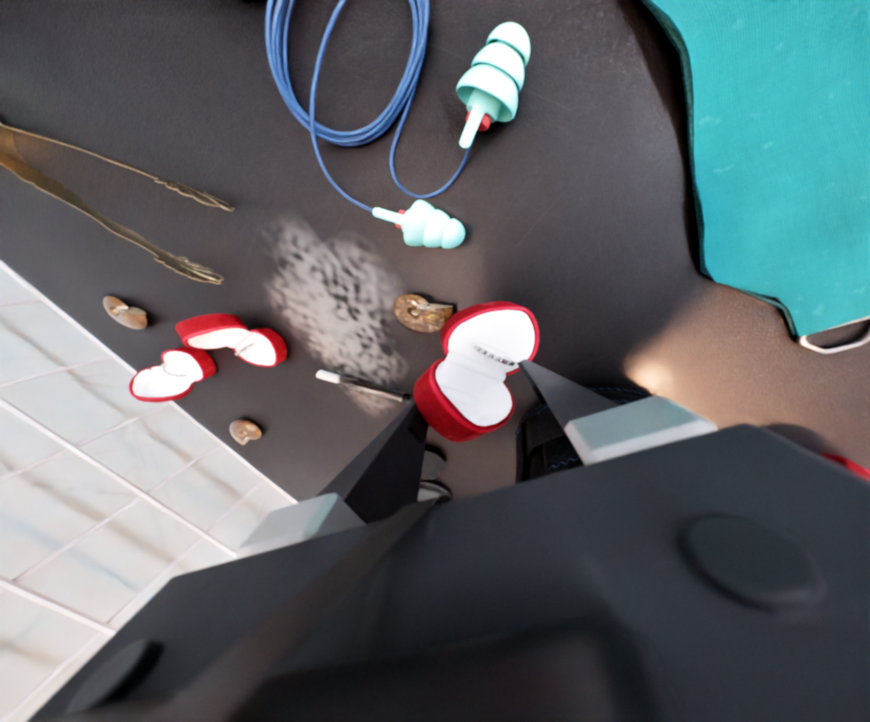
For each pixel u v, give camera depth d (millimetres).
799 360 182
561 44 131
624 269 173
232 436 339
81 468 343
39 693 266
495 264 186
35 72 177
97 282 254
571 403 62
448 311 195
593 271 177
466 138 137
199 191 186
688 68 120
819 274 152
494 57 118
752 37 112
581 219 164
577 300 188
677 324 184
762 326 176
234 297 238
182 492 410
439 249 187
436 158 162
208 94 167
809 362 182
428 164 164
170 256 216
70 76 175
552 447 168
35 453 320
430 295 205
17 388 328
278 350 244
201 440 455
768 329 176
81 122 187
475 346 114
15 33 168
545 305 193
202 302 246
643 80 132
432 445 286
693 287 172
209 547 409
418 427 106
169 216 211
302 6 141
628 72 132
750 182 137
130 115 180
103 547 332
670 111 136
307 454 330
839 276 150
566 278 182
